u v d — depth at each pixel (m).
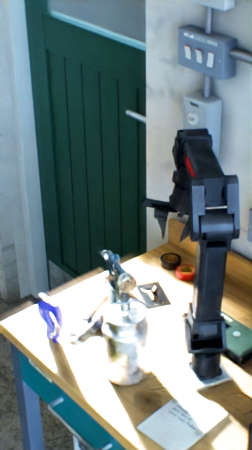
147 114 1.974
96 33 2.314
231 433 1.456
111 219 2.636
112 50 2.280
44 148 2.808
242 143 1.736
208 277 1.437
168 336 1.705
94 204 2.690
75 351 1.667
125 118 2.368
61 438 2.513
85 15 4.511
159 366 1.621
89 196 2.698
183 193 1.619
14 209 2.965
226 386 1.566
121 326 1.499
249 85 1.656
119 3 4.220
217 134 1.771
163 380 1.584
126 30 4.254
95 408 1.519
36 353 1.664
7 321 1.761
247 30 1.606
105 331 1.531
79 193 2.746
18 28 2.603
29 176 2.890
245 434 1.453
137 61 2.205
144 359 1.552
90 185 2.667
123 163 2.461
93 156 2.587
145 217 2.469
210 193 1.371
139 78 2.225
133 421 1.487
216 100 1.730
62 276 3.048
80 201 2.760
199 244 1.387
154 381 1.582
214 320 1.512
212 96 1.750
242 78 1.666
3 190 2.894
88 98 2.490
